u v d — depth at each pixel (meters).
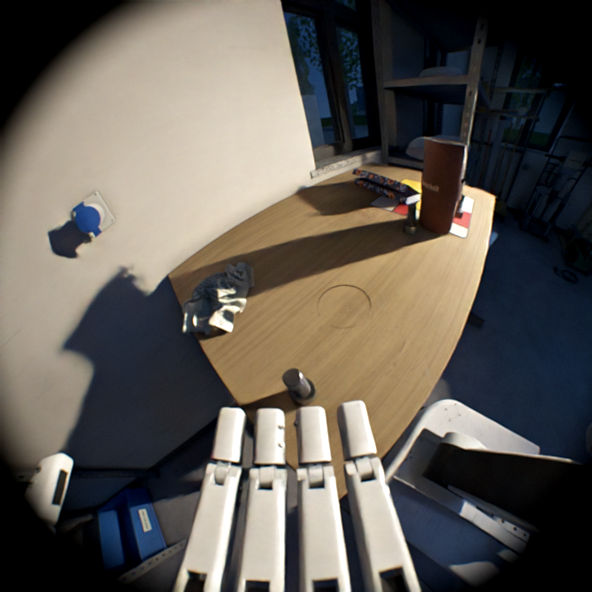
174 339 0.583
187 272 0.452
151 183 0.337
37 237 0.194
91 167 0.222
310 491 0.051
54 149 0.159
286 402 0.222
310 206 0.543
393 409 0.189
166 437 0.733
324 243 0.410
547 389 0.600
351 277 0.334
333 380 0.230
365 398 0.207
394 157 0.799
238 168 0.472
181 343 0.610
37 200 0.172
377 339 0.253
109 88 0.168
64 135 0.160
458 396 0.811
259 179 0.534
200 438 0.930
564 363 0.630
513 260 1.295
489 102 0.650
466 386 0.829
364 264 0.349
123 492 0.551
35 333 0.236
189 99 0.278
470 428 0.450
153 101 0.234
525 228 1.496
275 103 0.411
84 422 0.387
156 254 0.433
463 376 0.873
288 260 0.395
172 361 0.609
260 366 0.260
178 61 0.211
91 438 0.418
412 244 0.362
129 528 0.499
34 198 0.167
